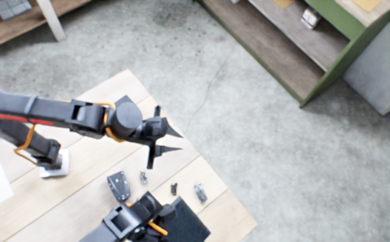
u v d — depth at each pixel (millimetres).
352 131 2239
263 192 1991
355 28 1553
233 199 1067
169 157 1108
